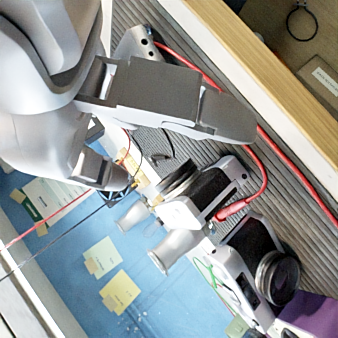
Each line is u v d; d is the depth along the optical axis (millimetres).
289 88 212
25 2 52
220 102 145
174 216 290
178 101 127
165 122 132
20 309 407
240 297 283
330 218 216
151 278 734
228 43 214
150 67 130
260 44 223
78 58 79
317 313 280
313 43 877
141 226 782
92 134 656
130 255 744
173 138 379
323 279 280
